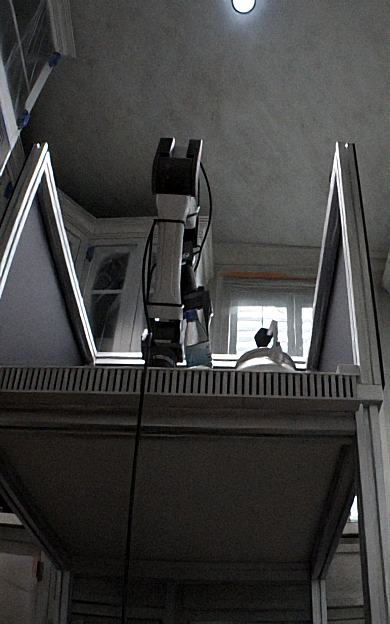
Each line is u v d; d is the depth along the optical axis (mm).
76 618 1506
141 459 1031
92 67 2052
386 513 851
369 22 2059
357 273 1054
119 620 1530
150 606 1538
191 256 1094
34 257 1213
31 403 836
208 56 2122
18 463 1017
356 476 904
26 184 1052
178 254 965
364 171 2673
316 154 2578
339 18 2040
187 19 1970
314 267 3060
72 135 2302
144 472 1071
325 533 1251
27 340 1202
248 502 1204
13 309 1102
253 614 1594
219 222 2853
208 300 1150
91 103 2193
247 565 1504
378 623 771
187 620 1557
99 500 1162
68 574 1398
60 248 1338
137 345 2311
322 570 1466
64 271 1416
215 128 2412
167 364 924
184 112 2323
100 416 848
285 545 1420
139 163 2502
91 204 2643
